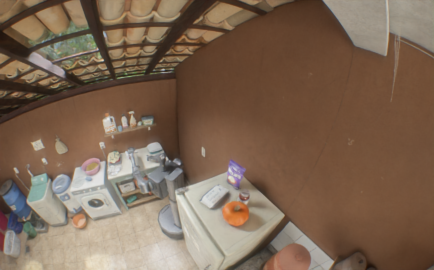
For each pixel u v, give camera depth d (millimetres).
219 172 1762
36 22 225
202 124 1849
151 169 2200
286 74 774
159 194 1555
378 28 161
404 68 231
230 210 855
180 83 2179
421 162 220
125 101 2010
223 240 777
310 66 634
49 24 298
